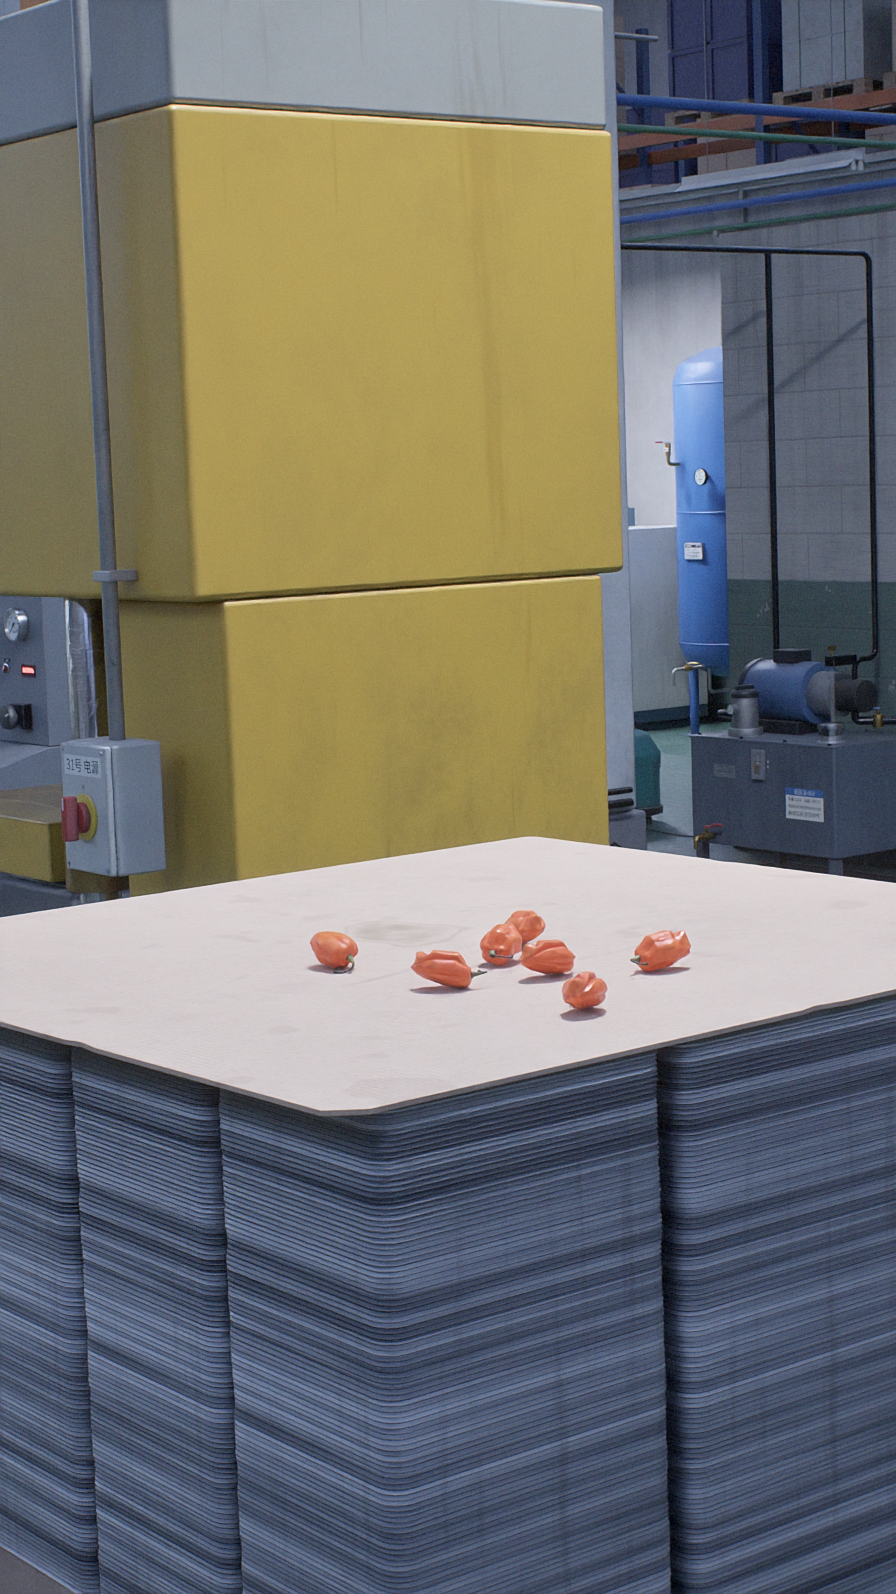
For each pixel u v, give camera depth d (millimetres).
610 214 4328
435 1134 2059
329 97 3980
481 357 4187
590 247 4307
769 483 10786
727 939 2625
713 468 15963
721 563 16016
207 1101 2230
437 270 4121
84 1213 2405
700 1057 2228
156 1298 2321
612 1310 2187
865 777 10151
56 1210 2448
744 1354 2284
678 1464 2271
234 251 3892
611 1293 2186
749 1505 2303
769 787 10329
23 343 4216
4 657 7299
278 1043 2225
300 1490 2165
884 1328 2391
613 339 4352
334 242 3999
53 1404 2494
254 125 3896
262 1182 2162
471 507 4198
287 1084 2075
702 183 13761
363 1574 2104
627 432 17906
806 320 11144
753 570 11551
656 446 17693
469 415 4181
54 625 7132
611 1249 2182
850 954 2524
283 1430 2177
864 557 11023
